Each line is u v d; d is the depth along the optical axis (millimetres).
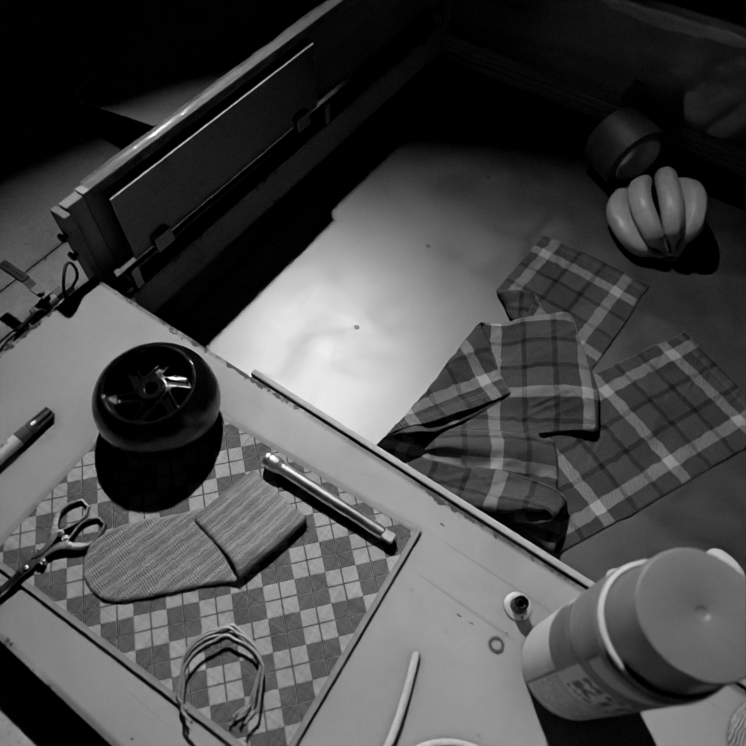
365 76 1082
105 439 621
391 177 1110
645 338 932
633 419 858
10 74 1081
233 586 581
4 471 643
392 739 514
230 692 535
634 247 988
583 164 1129
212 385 636
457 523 616
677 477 815
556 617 476
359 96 1054
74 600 574
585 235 1039
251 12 1115
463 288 980
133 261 862
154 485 632
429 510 623
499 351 915
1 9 1118
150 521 609
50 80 1011
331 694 538
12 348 721
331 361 909
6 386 695
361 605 572
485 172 1117
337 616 567
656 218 967
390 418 861
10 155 974
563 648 438
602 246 1027
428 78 1380
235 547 589
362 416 862
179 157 791
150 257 829
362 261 1008
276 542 591
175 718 528
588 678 410
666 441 842
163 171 780
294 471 624
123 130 1006
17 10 1116
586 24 1011
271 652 552
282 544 601
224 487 631
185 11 1116
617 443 839
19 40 1069
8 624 566
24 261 862
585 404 845
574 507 793
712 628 334
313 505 621
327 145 1046
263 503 615
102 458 647
